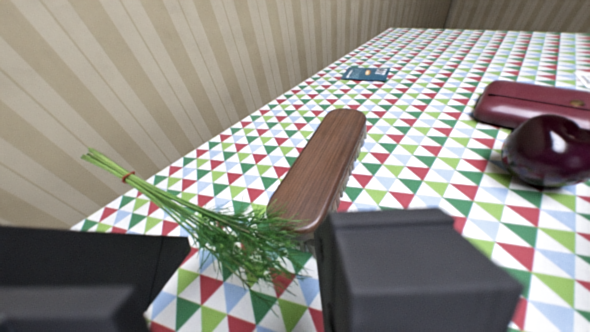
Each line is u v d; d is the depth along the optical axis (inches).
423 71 15.25
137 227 8.75
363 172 9.09
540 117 6.68
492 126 9.96
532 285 5.39
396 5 31.58
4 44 8.36
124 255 3.30
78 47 9.90
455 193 7.68
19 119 9.44
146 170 14.52
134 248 3.50
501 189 7.51
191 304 6.30
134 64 11.72
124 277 3.28
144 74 12.25
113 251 3.11
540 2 42.88
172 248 4.52
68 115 10.58
